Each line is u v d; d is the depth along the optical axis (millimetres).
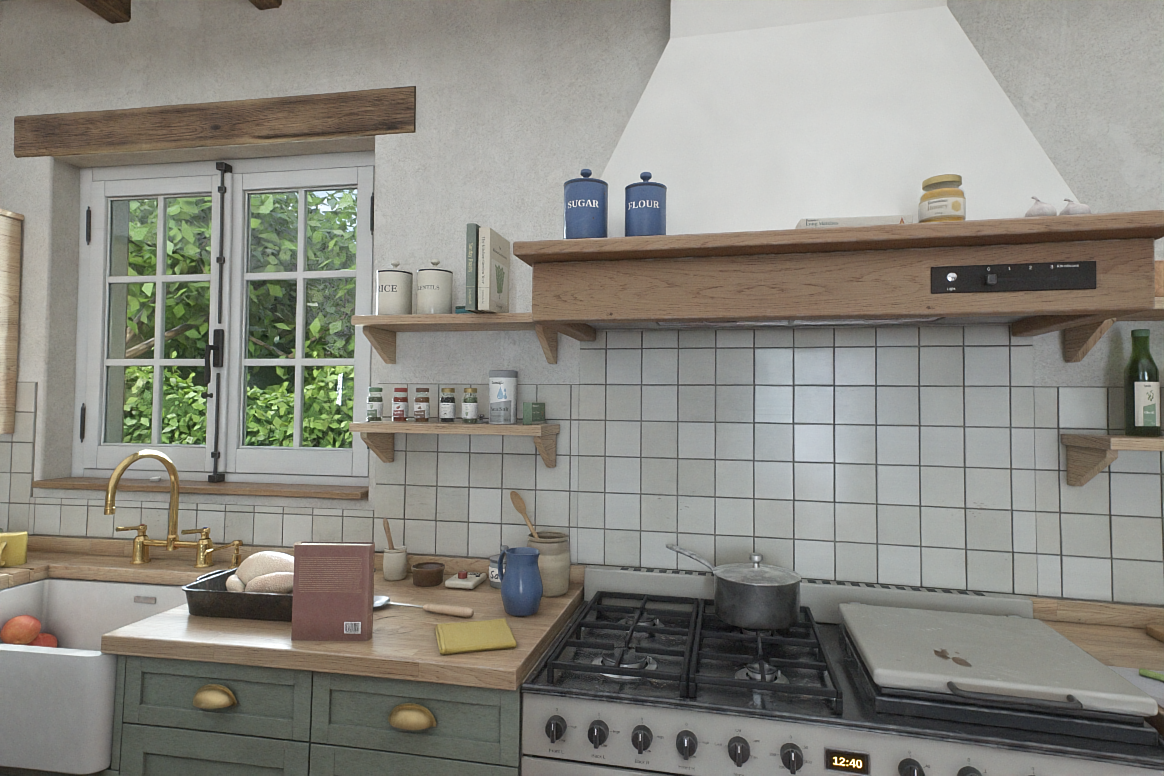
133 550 2141
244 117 2225
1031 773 1137
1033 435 1709
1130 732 1161
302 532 2132
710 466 1872
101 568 2095
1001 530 1717
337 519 2108
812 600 1743
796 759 1192
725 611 1589
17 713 1526
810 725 1210
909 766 1155
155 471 2384
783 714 1211
